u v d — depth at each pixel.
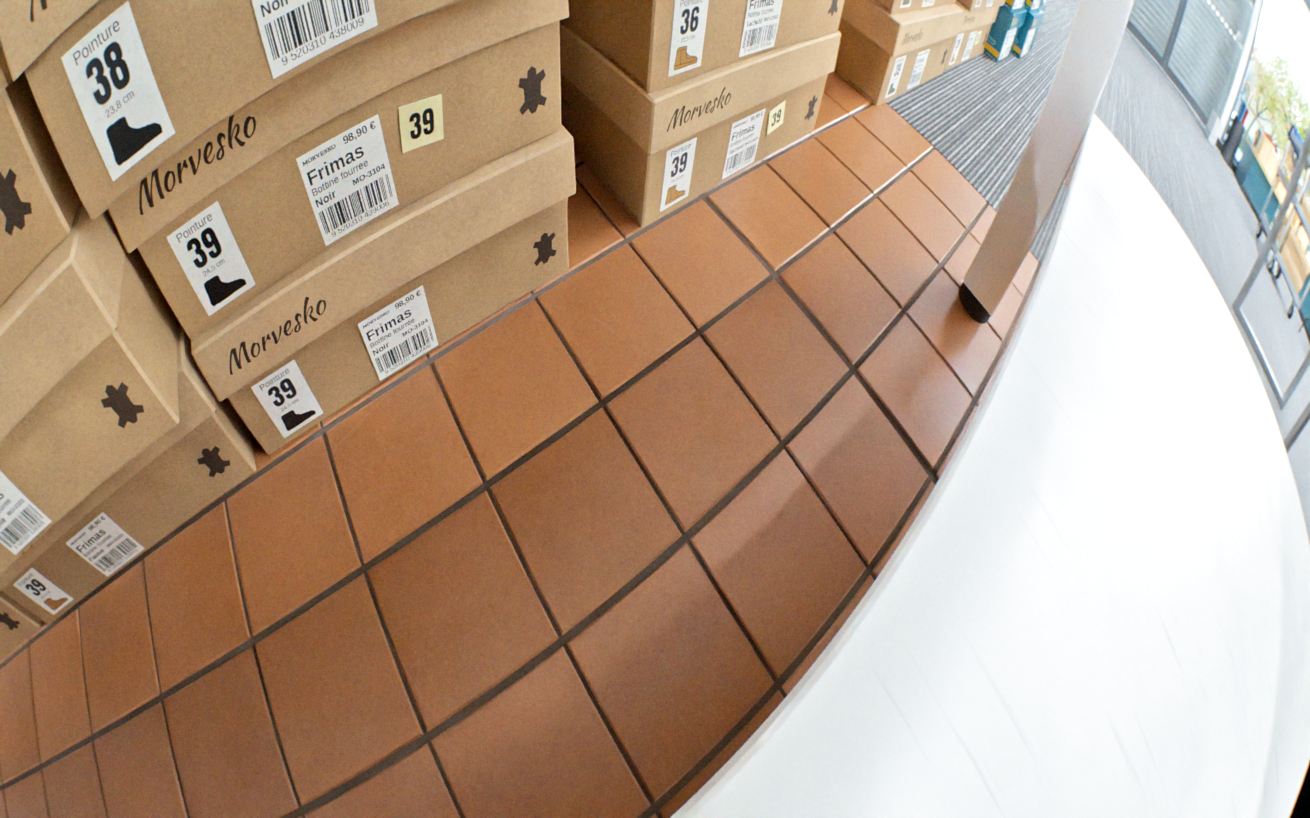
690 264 0.486
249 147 0.246
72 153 0.147
